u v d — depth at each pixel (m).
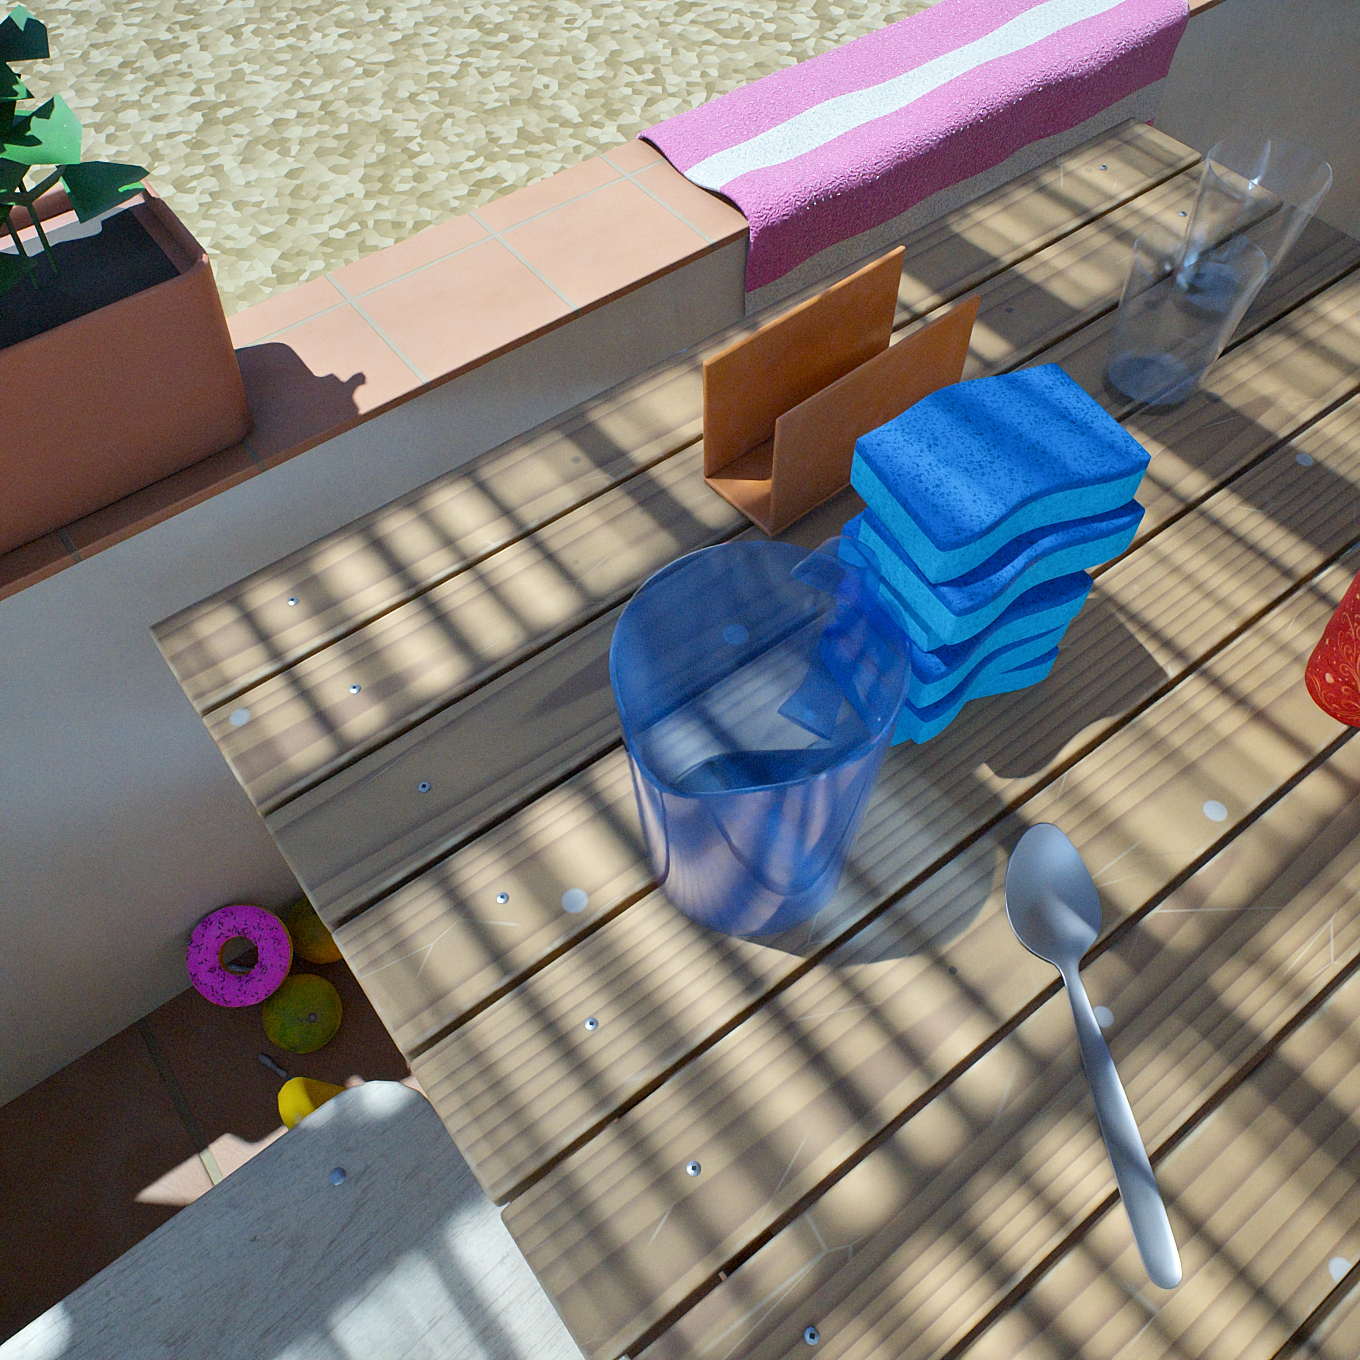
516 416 0.956
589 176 1.011
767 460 0.660
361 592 0.617
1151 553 0.621
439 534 0.640
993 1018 0.481
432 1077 0.472
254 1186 0.705
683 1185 0.446
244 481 0.823
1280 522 0.632
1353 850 0.520
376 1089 0.736
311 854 0.530
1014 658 0.538
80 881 1.014
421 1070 0.473
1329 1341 0.412
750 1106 0.463
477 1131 0.459
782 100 1.056
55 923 1.032
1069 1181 0.444
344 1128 0.723
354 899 0.517
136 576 0.826
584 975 0.495
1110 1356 0.411
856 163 1.006
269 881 1.199
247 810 1.094
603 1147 0.455
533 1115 0.462
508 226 0.972
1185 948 0.496
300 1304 0.668
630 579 0.618
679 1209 0.442
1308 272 0.753
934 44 1.118
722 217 0.973
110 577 0.812
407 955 0.502
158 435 0.777
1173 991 0.485
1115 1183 0.444
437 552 0.632
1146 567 0.616
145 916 1.108
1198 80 1.261
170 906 1.122
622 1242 0.436
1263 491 0.645
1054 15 1.142
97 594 0.815
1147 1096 0.462
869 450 0.448
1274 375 0.698
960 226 0.789
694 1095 0.465
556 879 0.520
